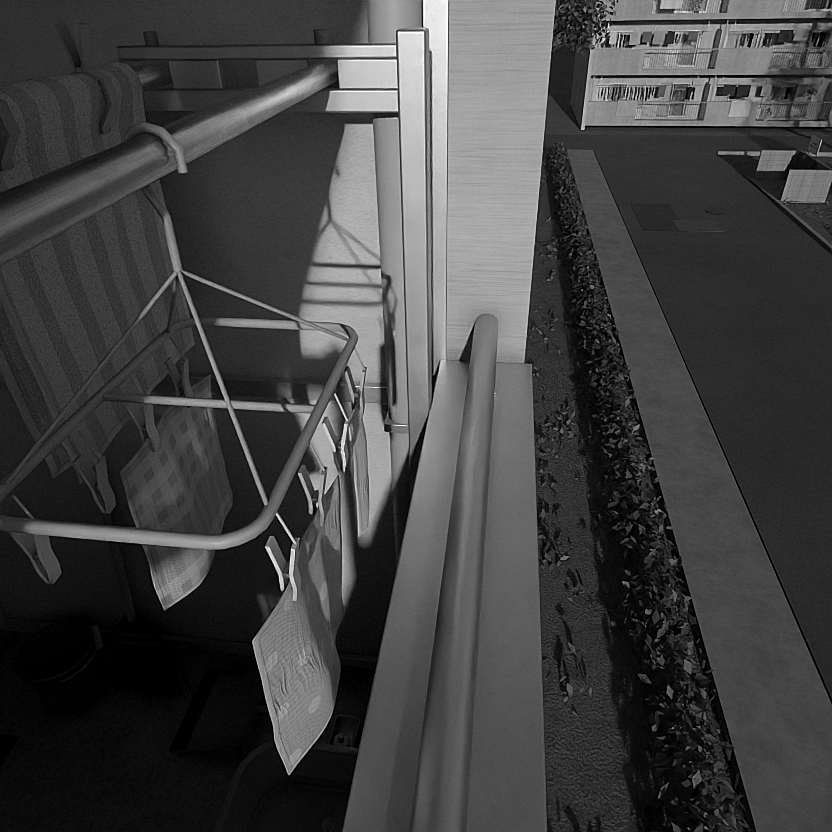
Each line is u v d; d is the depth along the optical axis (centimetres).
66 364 70.3
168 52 84.3
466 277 114.1
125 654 177.8
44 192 33.1
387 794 57.7
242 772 150.2
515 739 61.7
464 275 113.9
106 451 151.7
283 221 114.2
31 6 99.9
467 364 122.2
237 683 190.0
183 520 72.3
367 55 81.5
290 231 115.1
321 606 58.1
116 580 179.2
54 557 50.9
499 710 64.1
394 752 60.8
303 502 152.7
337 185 109.4
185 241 118.8
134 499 64.6
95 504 162.6
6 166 60.1
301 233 115.0
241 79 101.9
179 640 189.2
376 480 145.8
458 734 52.2
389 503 149.3
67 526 42.0
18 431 151.7
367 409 135.0
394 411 121.3
